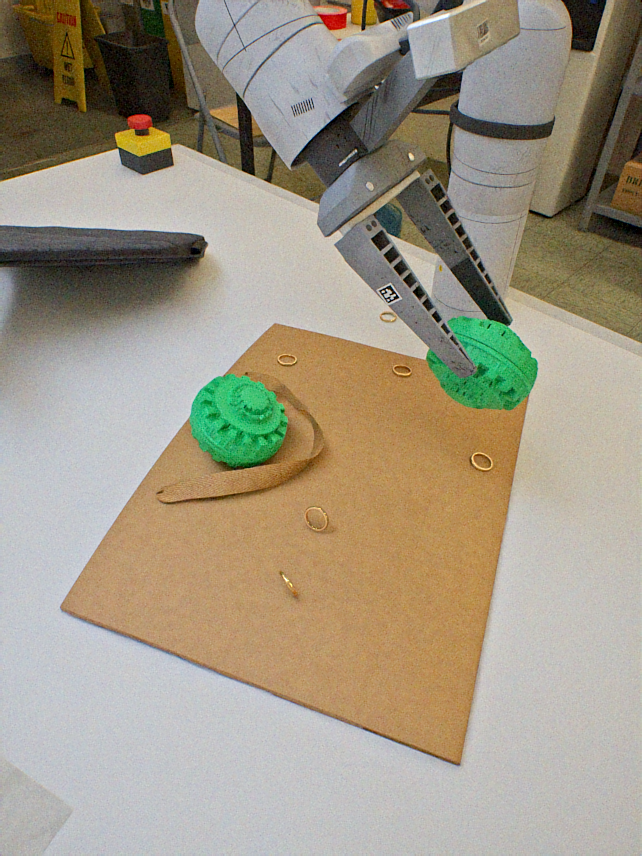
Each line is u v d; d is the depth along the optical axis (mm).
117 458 572
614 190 2503
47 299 767
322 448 547
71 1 3219
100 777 377
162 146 1056
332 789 375
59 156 2964
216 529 484
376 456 543
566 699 418
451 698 407
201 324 734
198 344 705
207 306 763
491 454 567
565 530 522
